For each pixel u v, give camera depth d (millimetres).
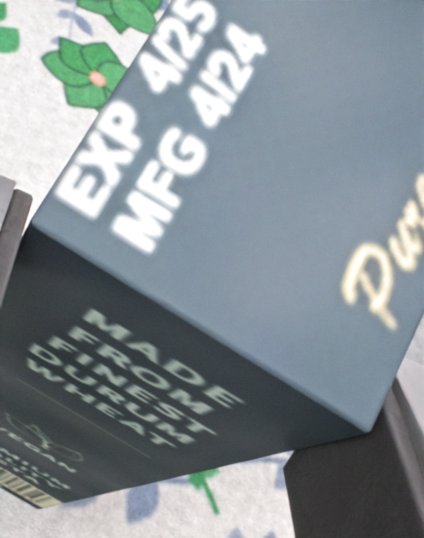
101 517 367
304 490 101
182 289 90
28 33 493
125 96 92
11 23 491
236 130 95
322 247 95
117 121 92
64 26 511
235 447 118
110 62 514
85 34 516
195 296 90
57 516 358
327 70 100
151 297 89
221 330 90
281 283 93
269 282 92
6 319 117
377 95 101
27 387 143
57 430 160
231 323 90
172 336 94
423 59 103
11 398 156
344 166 98
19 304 109
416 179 100
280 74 98
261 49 98
